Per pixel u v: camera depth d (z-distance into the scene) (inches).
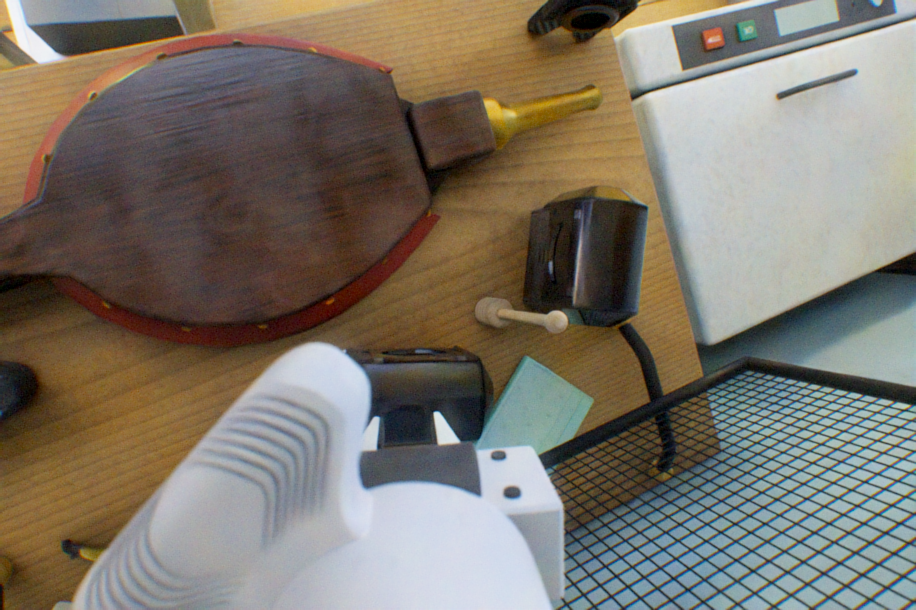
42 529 12.47
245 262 11.85
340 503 4.93
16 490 12.28
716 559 14.00
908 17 23.68
